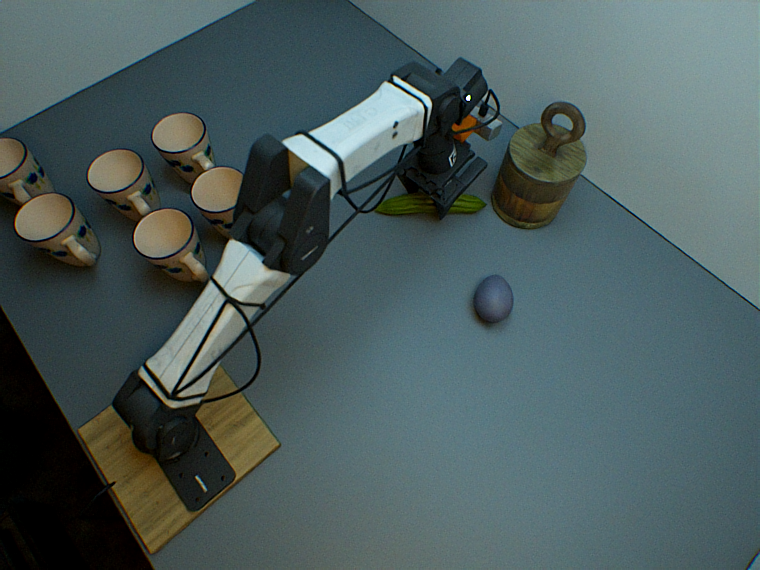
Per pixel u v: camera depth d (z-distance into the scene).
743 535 0.622
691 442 0.673
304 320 0.754
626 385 0.709
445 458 0.665
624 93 0.714
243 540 0.621
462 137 0.733
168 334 0.744
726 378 0.713
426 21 0.943
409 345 0.736
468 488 0.648
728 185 0.677
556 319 0.755
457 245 0.814
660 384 0.709
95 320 0.754
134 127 0.930
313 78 0.987
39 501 1.471
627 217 0.838
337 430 0.681
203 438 0.650
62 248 0.716
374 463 0.662
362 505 0.639
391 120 0.527
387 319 0.755
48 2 0.830
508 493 0.645
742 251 0.723
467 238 0.820
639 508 0.637
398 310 0.762
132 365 0.722
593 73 0.733
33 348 0.734
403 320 0.754
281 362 0.725
